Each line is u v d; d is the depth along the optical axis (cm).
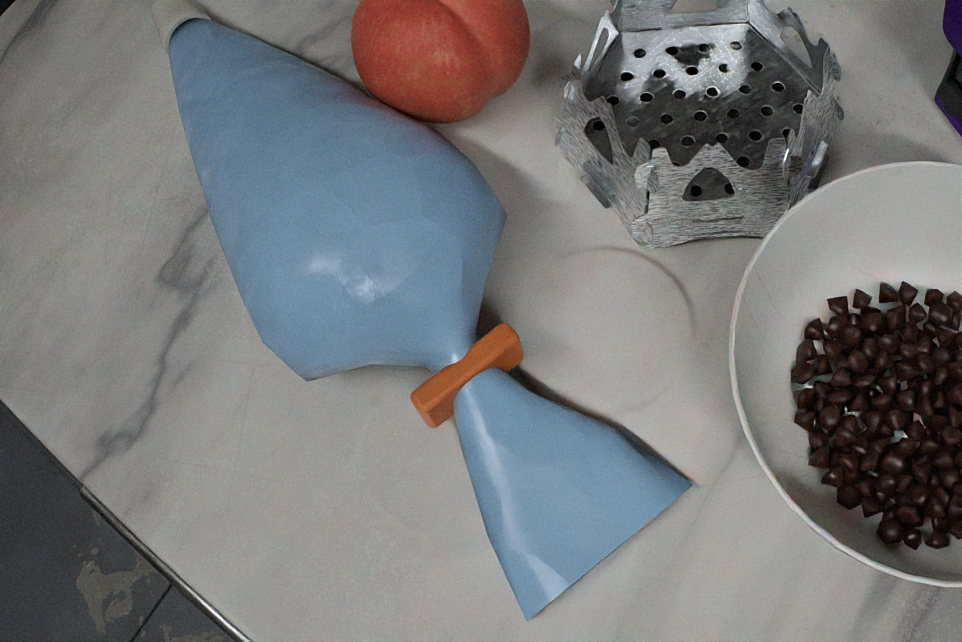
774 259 41.5
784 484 41.4
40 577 135.7
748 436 37.7
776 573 43.7
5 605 134.5
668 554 44.2
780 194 45.6
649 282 48.1
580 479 43.1
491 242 43.3
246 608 44.2
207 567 44.8
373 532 45.0
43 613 133.9
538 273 48.5
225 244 43.5
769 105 48.7
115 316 49.1
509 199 49.9
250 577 44.6
